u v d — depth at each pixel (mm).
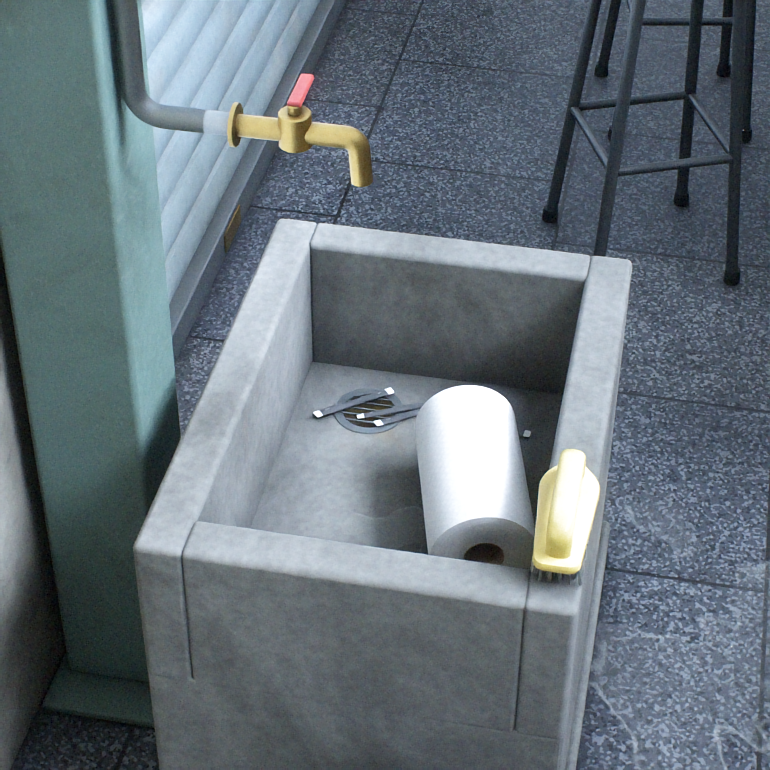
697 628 2402
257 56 3210
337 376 2300
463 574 1754
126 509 2099
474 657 1784
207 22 2890
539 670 1777
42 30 1700
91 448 2046
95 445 2042
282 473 2151
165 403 2101
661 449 2690
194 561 1777
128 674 2295
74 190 1814
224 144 3072
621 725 2269
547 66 3621
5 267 1900
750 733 2260
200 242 3010
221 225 3051
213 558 1773
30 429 2052
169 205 2795
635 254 3096
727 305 2980
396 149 3364
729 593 2454
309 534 2068
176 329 2825
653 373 2835
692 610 2428
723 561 2503
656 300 2990
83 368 1969
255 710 1908
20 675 2194
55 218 1842
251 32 3136
